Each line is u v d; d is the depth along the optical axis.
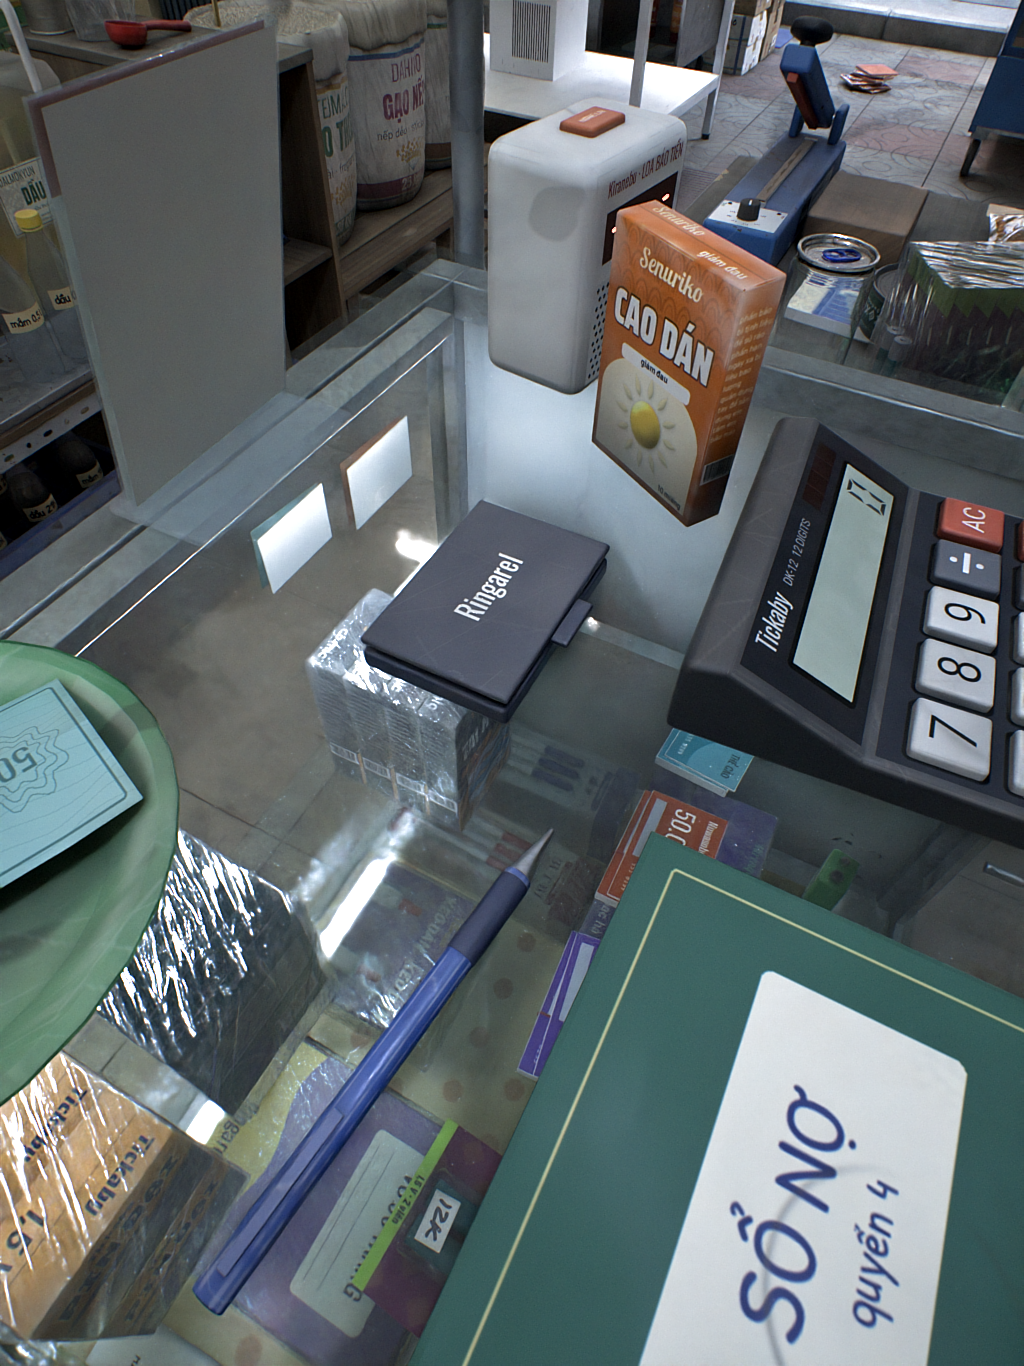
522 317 0.393
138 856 0.229
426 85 2.081
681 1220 0.178
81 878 0.235
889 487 0.333
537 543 0.317
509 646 0.282
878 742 0.256
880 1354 0.164
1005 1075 0.199
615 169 0.339
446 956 0.219
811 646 0.265
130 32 1.376
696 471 0.328
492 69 3.136
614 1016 0.205
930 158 3.303
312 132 1.535
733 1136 0.189
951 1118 0.192
